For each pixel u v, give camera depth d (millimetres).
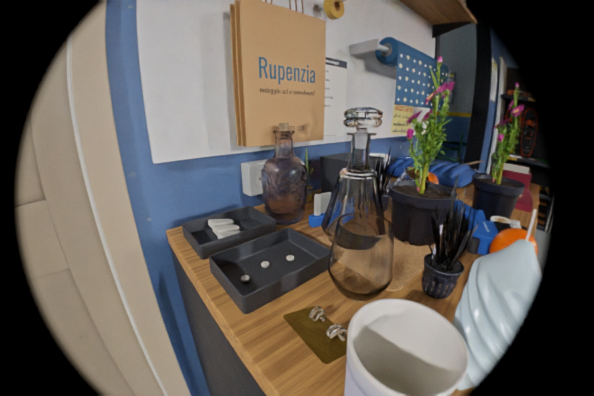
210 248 421
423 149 418
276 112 531
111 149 419
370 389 127
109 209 442
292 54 516
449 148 2649
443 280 293
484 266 175
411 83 775
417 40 968
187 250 451
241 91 490
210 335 393
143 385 703
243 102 499
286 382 214
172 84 451
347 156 778
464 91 3062
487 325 165
